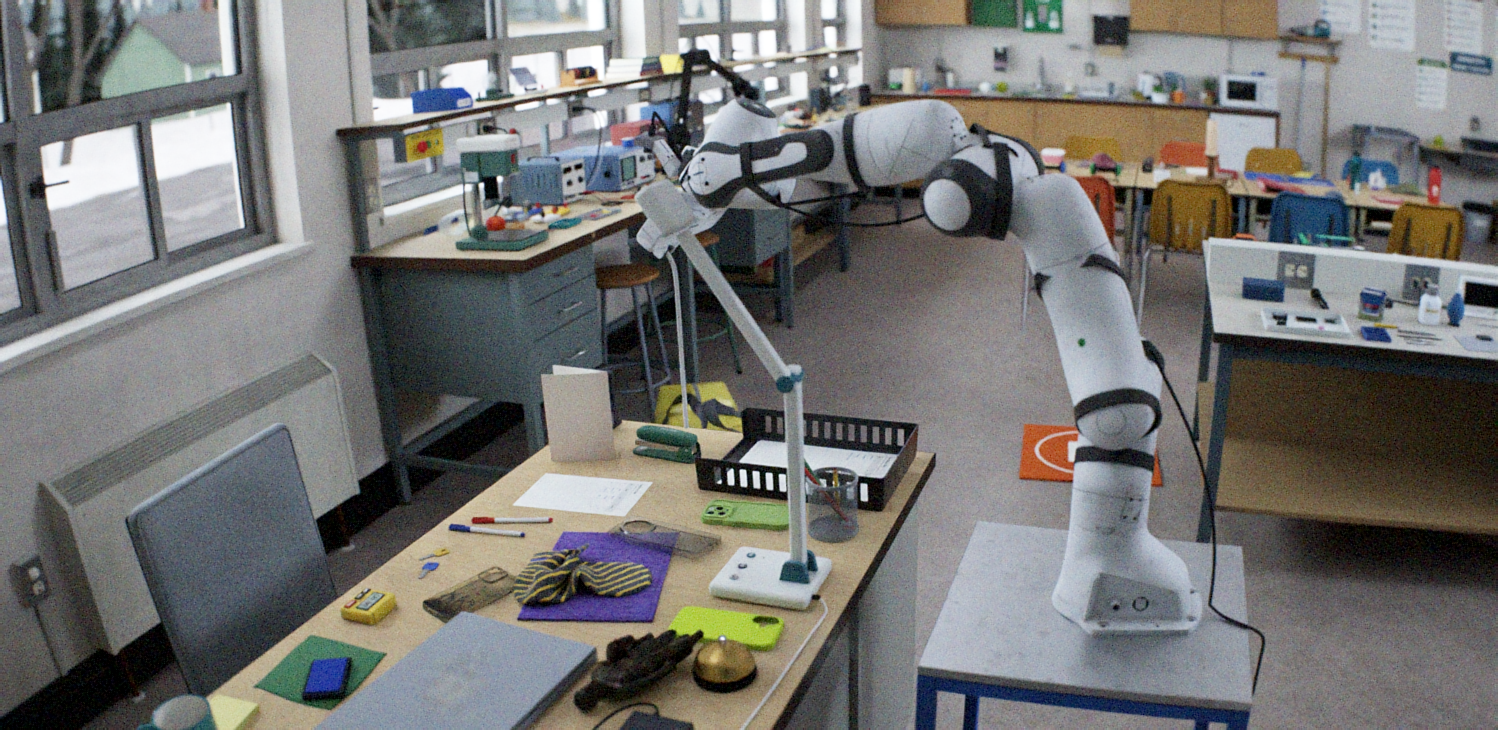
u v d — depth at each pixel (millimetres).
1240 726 1258
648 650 1350
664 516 1809
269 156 3000
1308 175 5516
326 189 3123
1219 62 8109
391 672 1329
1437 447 3026
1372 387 3052
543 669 1342
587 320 3508
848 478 1790
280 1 2798
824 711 1625
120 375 2422
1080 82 8591
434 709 1254
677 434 2014
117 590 2320
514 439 4138
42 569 2151
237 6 2806
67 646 2263
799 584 1533
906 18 8609
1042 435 3960
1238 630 1401
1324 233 4526
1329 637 2563
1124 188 5623
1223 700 1255
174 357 2603
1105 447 1314
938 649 1420
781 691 1325
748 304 5881
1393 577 2810
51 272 2293
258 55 2891
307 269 3086
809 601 1513
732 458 2023
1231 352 2654
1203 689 1281
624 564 1628
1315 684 2377
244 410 2767
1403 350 2450
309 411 3005
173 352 2598
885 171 1436
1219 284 3078
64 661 2251
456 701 1270
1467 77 7328
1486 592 2660
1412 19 7354
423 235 3508
